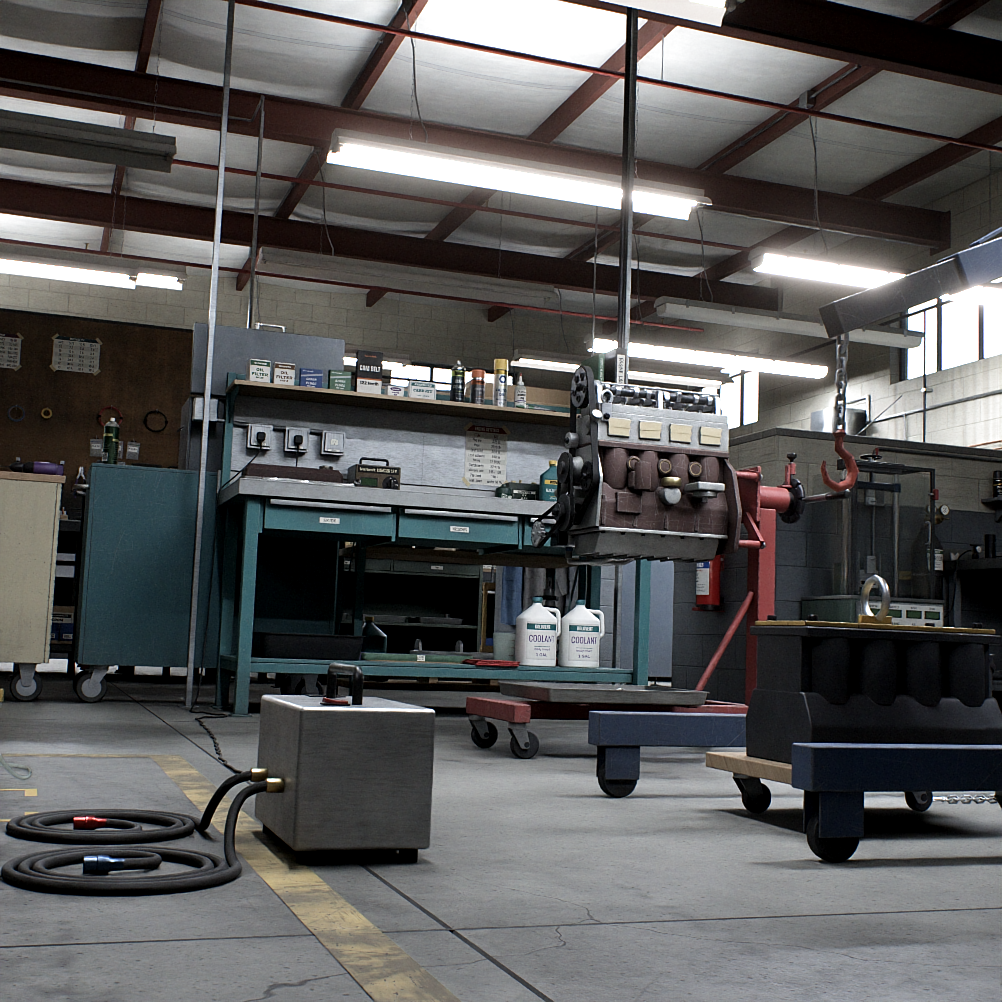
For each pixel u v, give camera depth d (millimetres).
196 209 11924
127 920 1449
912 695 2491
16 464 5438
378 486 5620
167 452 8411
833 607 7248
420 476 5891
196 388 5624
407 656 5567
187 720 4639
